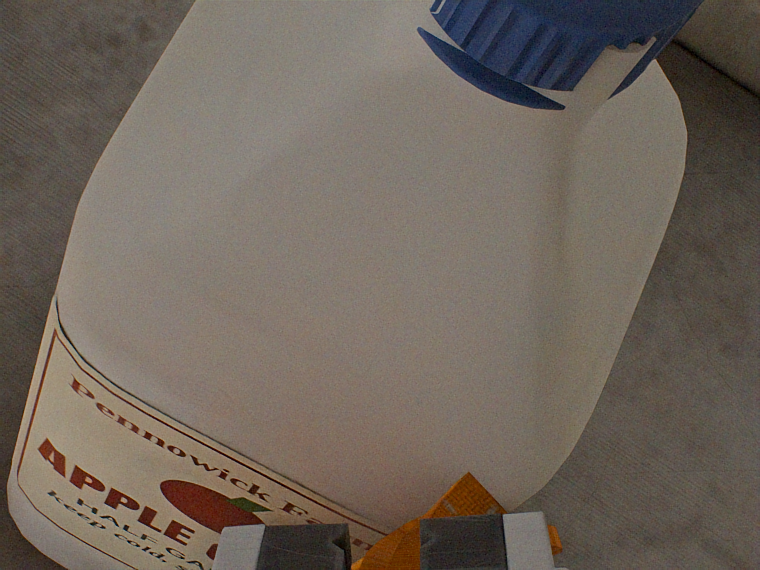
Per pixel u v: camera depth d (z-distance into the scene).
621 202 0.259
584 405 0.267
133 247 0.254
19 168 0.447
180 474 0.308
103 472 0.327
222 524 0.322
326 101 0.234
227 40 0.261
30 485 0.366
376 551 0.207
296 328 0.252
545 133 0.226
